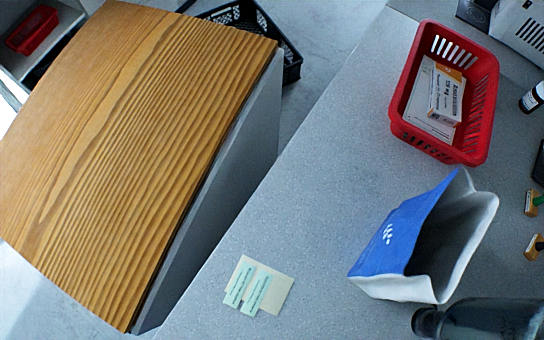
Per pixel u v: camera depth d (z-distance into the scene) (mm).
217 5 1828
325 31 1738
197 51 723
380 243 349
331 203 455
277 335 394
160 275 571
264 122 882
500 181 462
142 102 677
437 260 313
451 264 271
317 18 1776
